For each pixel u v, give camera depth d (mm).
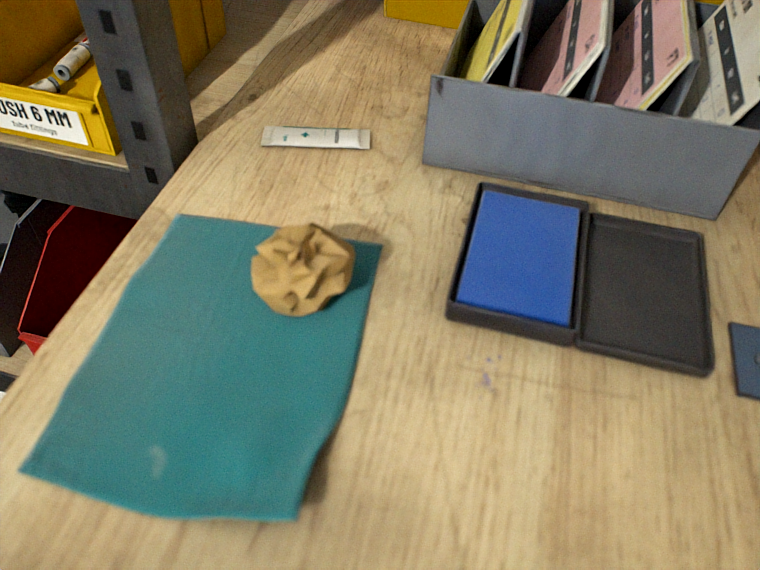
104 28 386
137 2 374
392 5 596
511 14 428
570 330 345
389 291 379
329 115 496
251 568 273
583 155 421
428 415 325
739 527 293
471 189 444
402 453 311
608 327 364
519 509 295
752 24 420
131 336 349
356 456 309
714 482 307
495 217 405
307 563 275
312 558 277
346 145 466
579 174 432
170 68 424
